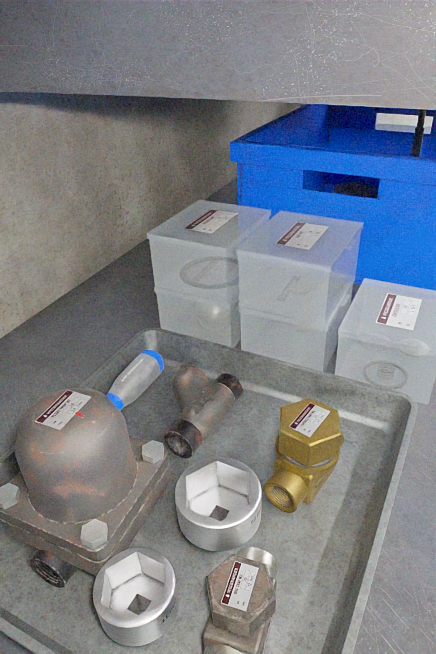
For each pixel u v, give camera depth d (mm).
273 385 565
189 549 411
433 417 527
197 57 337
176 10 327
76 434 339
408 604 367
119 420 368
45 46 388
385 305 578
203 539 373
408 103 293
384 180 670
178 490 390
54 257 796
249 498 407
